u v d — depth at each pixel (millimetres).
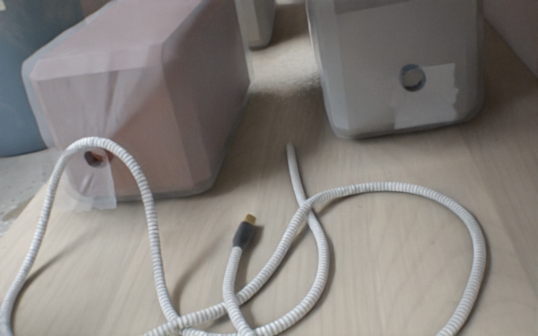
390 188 521
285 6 1188
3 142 1114
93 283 480
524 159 534
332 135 642
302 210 495
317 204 526
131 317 435
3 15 1007
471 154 557
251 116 726
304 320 402
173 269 478
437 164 552
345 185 547
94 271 494
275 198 547
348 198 526
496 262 420
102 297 462
